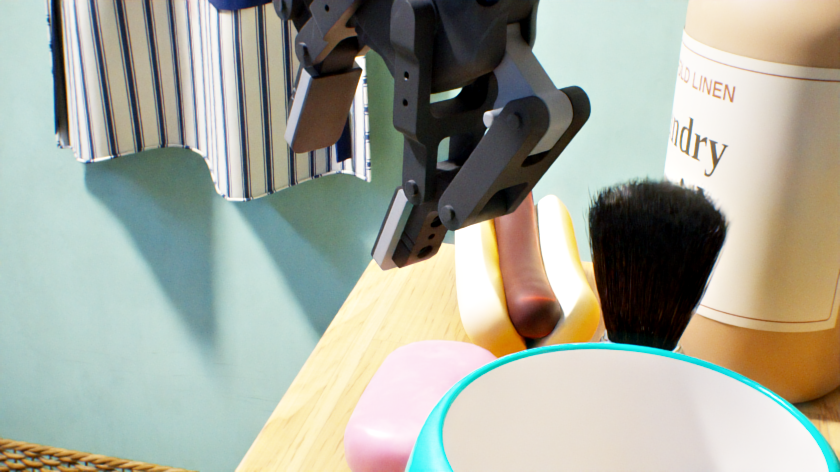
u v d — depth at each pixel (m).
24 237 1.216
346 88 0.424
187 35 1.062
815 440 0.293
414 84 0.352
